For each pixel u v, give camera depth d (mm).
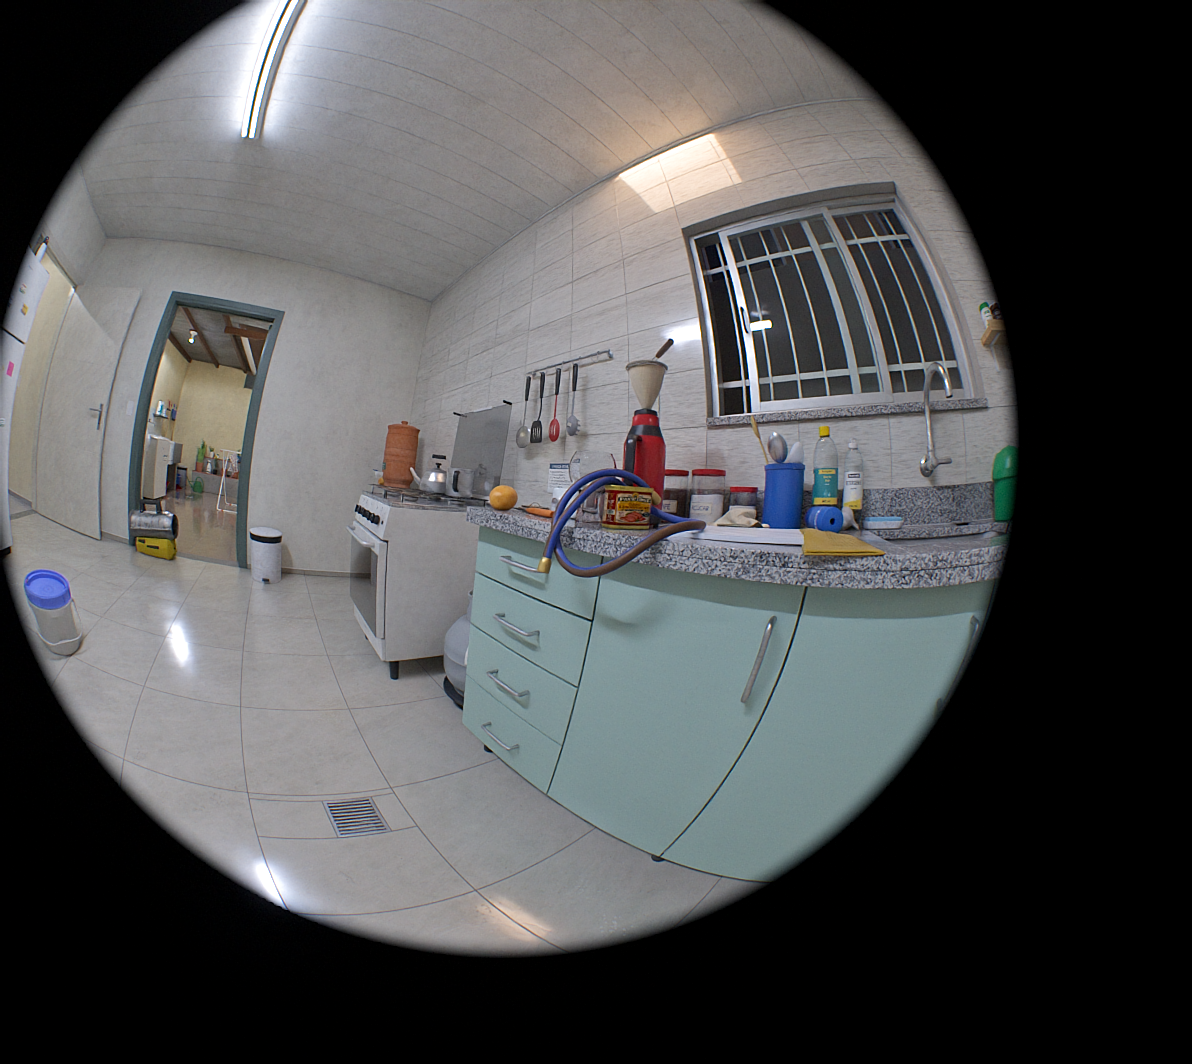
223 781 265
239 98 532
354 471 2698
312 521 2445
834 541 293
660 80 656
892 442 420
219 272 1872
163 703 387
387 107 960
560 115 1027
